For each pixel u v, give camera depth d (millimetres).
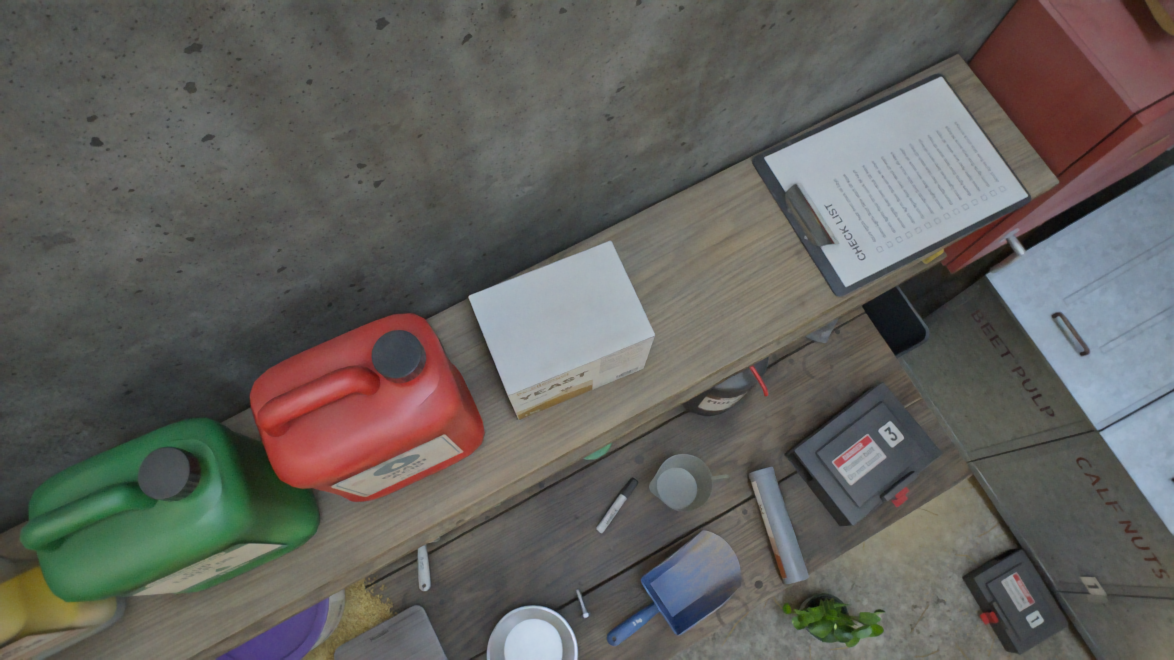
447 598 1582
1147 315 1811
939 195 1036
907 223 1023
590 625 1570
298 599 888
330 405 700
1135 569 1943
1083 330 1839
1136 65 988
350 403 700
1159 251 1823
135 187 517
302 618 1410
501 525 1626
